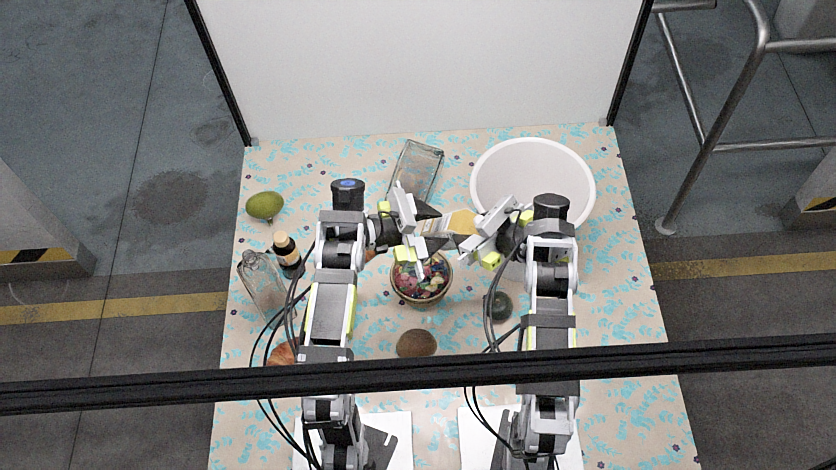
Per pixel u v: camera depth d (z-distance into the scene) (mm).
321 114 1799
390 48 1612
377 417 1452
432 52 1630
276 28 1541
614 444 1426
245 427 1462
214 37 1555
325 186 1793
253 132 1847
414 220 1173
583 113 1855
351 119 1823
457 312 1593
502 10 1533
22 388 491
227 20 1515
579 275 1638
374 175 1809
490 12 1535
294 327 1582
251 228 1729
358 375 495
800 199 2581
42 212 2340
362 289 1630
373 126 1853
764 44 1883
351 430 1169
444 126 1869
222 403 1491
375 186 1790
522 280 1619
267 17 1513
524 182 1644
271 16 1512
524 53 1650
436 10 1522
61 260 2537
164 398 487
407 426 1440
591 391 1487
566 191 1589
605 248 1676
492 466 1384
